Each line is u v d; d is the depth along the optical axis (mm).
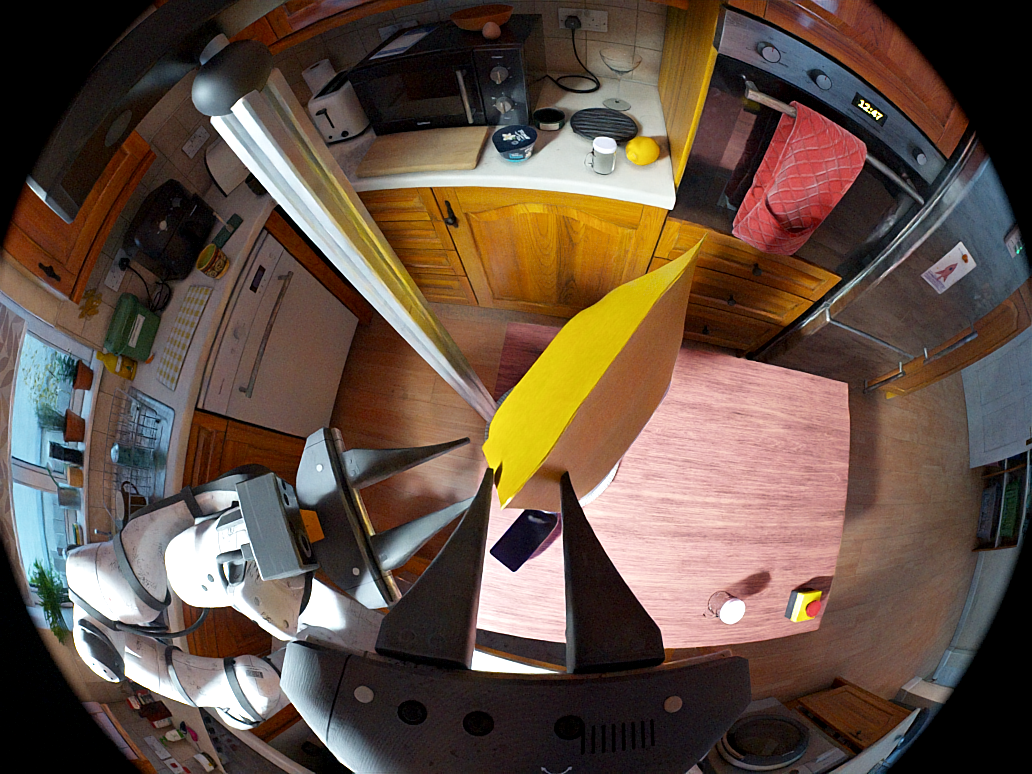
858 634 985
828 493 605
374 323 1724
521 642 1023
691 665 80
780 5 143
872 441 1282
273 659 470
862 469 1260
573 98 821
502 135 714
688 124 547
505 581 654
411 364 1647
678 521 647
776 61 257
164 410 718
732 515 633
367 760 51
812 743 459
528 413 202
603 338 179
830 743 404
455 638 96
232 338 879
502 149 699
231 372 897
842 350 933
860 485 1242
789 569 579
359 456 273
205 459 814
